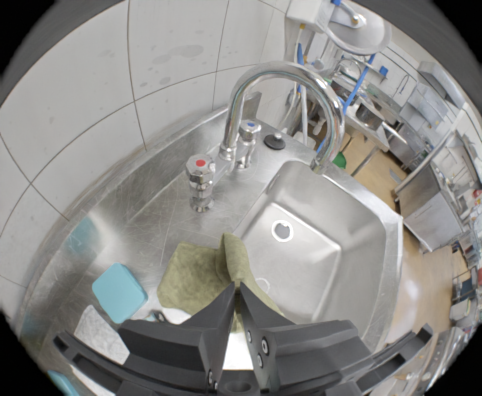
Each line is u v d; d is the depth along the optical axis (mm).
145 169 258
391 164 2590
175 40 173
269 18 281
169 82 229
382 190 1985
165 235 287
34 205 98
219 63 293
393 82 2077
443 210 983
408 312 955
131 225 280
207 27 195
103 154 197
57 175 129
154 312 206
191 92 291
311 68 944
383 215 429
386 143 796
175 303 209
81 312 151
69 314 133
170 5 112
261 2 213
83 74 96
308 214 601
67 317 126
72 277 168
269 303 249
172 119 296
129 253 250
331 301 439
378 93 2474
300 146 516
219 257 277
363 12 255
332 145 183
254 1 200
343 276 478
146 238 275
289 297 468
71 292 163
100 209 200
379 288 289
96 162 191
